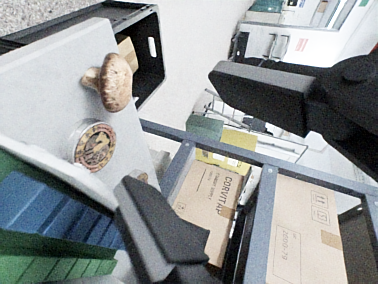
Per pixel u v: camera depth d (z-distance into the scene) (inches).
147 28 36.84
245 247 37.00
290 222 25.71
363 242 28.07
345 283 21.29
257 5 217.20
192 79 100.56
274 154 138.83
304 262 22.59
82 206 5.15
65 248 6.43
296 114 2.03
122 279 13.54
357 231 29.73
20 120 4.50
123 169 9.49
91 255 7.55
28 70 4.37
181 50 77.07
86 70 5.81
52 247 5.88
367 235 27.74
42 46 4.66
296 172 29.53
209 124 108.67
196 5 78.17
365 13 139.21
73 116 5.84
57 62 4.92
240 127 135.67
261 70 2.18
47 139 5.26
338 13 202.17
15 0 24.88
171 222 2.43
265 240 23.32
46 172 4.90
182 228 2.51
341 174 155.06
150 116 68.47
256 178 169.95
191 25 79.22
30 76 4.44
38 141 5.04
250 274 21.08
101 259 7.83
